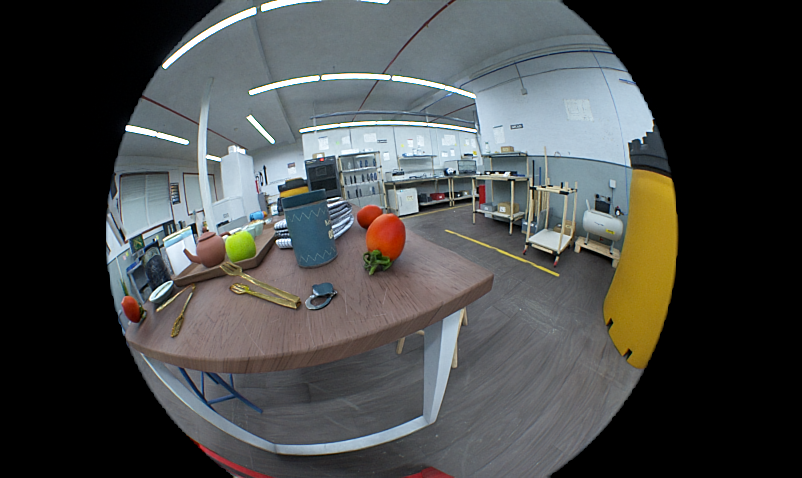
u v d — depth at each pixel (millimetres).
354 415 489
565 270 1118
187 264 265
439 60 1984
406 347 864
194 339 90
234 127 2588
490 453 207
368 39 1389
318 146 3351
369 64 2058
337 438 365
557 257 1184
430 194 4343
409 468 228
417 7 775
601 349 318
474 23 902
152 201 1110
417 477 150
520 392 430
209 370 76
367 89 3011
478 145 4902
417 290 188
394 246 229
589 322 541
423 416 452
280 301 182
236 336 118
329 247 278
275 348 115
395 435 379
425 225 3004
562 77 841
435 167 4538
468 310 1056
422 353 809
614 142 595
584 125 935
